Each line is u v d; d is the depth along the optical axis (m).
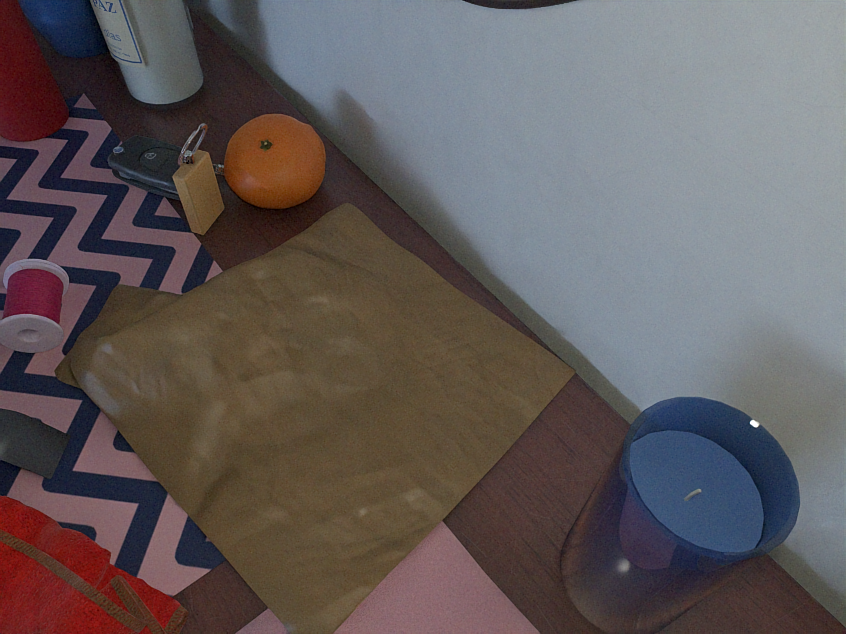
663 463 0.256
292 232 0.456
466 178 0.411
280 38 0.529
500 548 0.330
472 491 0.348
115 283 0.423
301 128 0.449
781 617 0.315
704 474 0.254
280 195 0.441
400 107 0.432
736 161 0.253
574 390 0.386
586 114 0.303
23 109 0.482
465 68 0.358
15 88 0.469
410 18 0.376
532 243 0.388
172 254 0.439
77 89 0.545
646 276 0.324
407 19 0.378
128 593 0.301
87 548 0.299
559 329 0.410
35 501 0.337
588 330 0.386
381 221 0.464
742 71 0.233
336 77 0.484
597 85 0.289
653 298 0.328
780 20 0.214
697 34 0.240
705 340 0.313
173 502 0.339
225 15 0.599
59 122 0.508
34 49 0.470
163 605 0.304
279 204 0.449
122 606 0.299
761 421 0.310
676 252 0.300
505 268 0.426
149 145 0.479
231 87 0.553
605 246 0.337
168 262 0.435
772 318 0.275
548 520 0.340
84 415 0.367
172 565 0.320
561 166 0.334
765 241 0.260
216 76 0.561
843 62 0.206
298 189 0.444
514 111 0.343
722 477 0.253
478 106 0.365
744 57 0.230
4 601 0.287
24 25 0.458
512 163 0.366
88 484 0.343
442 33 0.359
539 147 0.341
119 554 0.323
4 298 0.414
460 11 0.338
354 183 0.487
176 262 0.435
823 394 0.274
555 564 0.327
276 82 0.580
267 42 0.553
